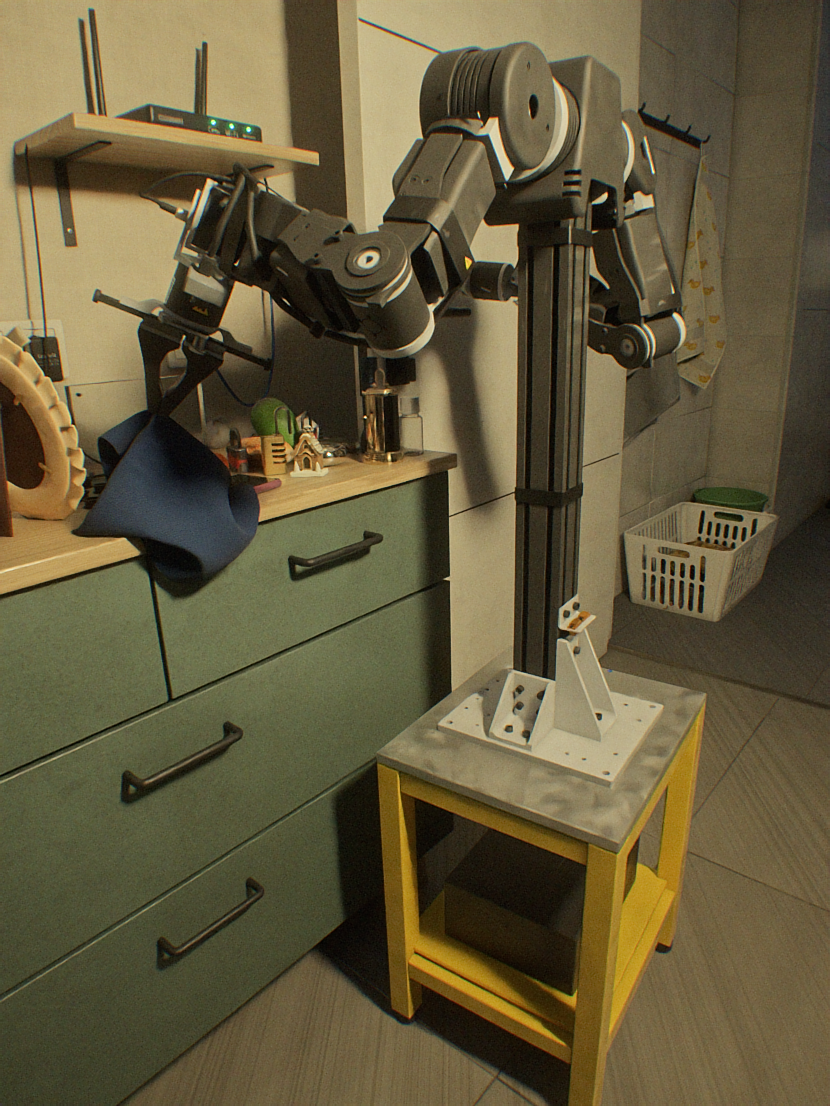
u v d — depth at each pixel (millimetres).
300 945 1013
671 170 2373
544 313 784
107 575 693
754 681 2000
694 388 2866
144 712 764
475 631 1559
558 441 816
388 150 1106
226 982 914
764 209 2719
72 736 694
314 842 996
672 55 2241
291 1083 959
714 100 2545
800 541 3196
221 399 1229
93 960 755
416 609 1074
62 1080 749
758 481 3005
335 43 1262
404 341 581
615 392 1907
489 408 1451
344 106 1064
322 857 1015
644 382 2267
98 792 727
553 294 780
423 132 622
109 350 1065
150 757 767
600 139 715
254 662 855
